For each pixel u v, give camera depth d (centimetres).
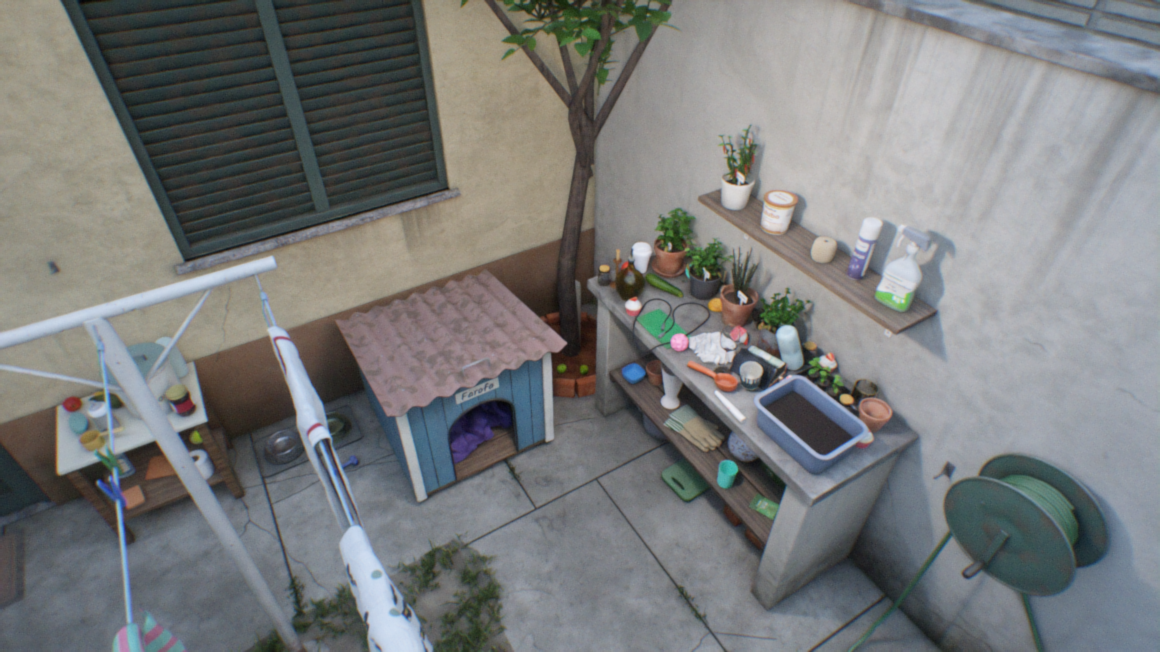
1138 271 158.8
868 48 199.5
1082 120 158.2
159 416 162.9
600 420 348.3
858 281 220.2
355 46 271.5
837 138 220.0
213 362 310.3
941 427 223.0
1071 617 205.4
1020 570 189.4
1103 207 160.5
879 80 199.9
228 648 260.4
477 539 296.2
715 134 271.3
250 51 253.3
